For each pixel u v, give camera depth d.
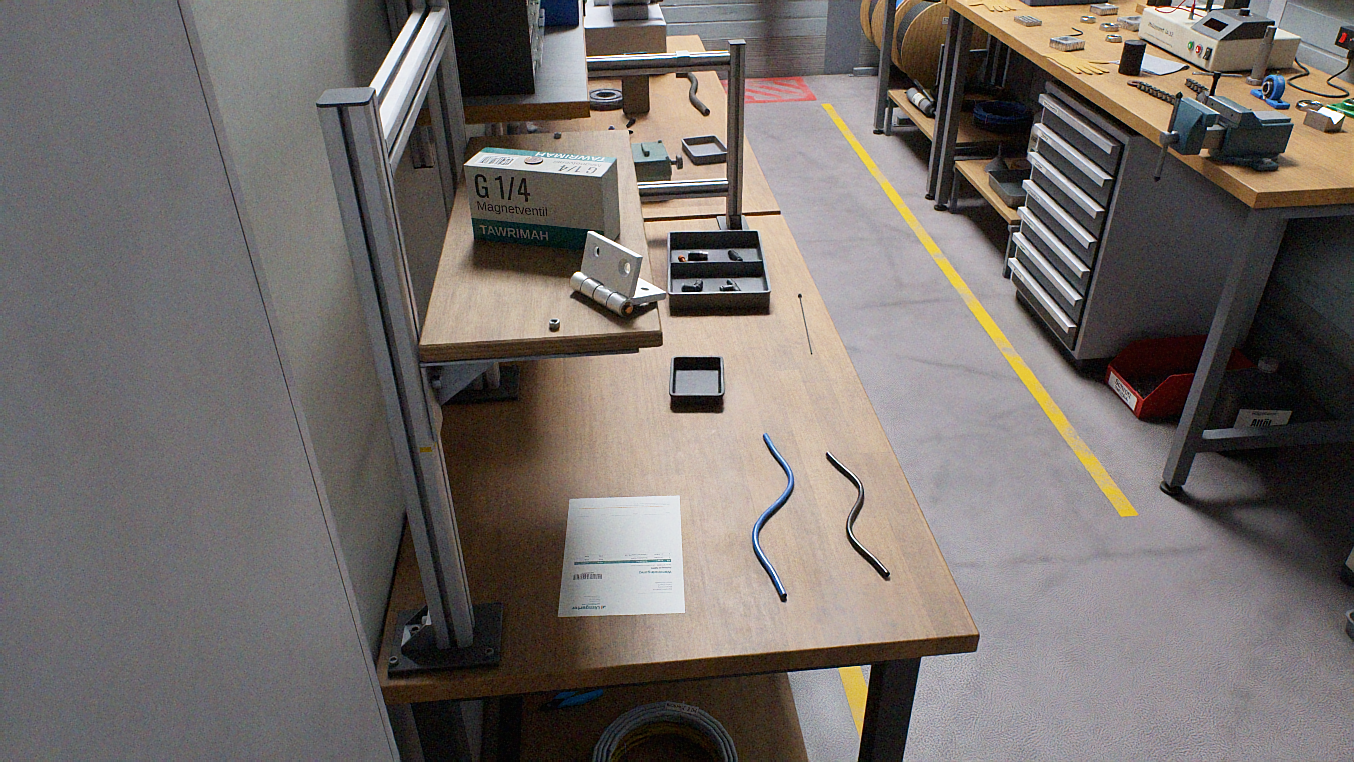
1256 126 2.211
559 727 1.767
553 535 1.234
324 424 0.945
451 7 1.344
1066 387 3.094
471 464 1.360
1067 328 3.095
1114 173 2.806
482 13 1.352
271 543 0.415
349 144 0.768
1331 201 2.156
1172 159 2.768
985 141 4.330
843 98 5.664
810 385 1.514
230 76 0.757
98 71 0.294
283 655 0.420
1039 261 3.260
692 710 1.716
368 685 0.555
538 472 1.342
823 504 1.276
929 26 5.021
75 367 0.271
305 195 0.932
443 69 1.237
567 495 1.300
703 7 5.782
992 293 3.629
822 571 1.172
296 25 0.940
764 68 6.014
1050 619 2.277
